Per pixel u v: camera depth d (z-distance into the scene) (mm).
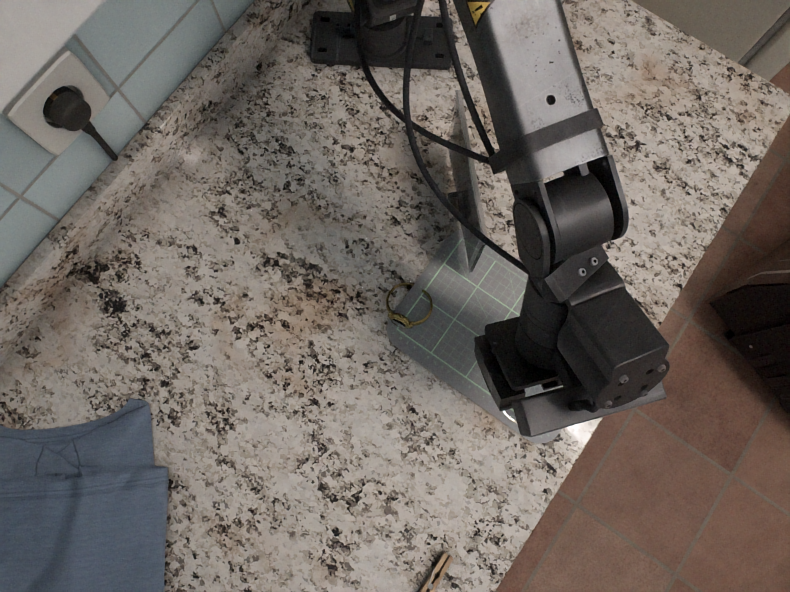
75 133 599
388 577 654
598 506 1538
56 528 650
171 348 707
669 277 731
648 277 731
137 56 623
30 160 583
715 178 760
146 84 659
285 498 671
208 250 734
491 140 769
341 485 675
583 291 435
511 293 722
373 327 715
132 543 649
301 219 744
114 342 708
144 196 746
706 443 1575
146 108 683
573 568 1505
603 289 435
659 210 750
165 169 750
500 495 674
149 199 748
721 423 1587
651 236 743
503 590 1492
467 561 658
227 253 733
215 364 703
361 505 670
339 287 725
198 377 700
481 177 758
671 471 1559
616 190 396
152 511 654
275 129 770
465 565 657
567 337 445
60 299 719
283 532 663
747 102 785
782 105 784
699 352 1628
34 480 663
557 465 681
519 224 432
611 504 1539
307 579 653
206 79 713
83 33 548
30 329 708
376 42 750
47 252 659
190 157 761
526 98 385
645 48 801
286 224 742
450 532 665
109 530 652
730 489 1550
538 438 684
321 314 718
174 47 662
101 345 707
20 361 702
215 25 700
